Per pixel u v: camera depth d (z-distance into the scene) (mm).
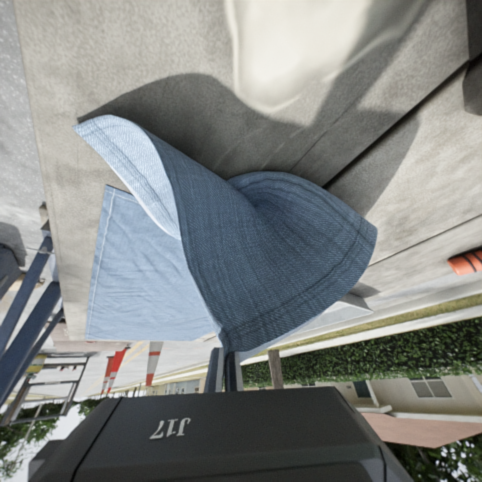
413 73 119
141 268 279
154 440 53
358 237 143
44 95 113
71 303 362
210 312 123
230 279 138
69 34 95
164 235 223
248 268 147
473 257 314
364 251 139
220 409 64
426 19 101
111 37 97
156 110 123
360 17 97
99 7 89
